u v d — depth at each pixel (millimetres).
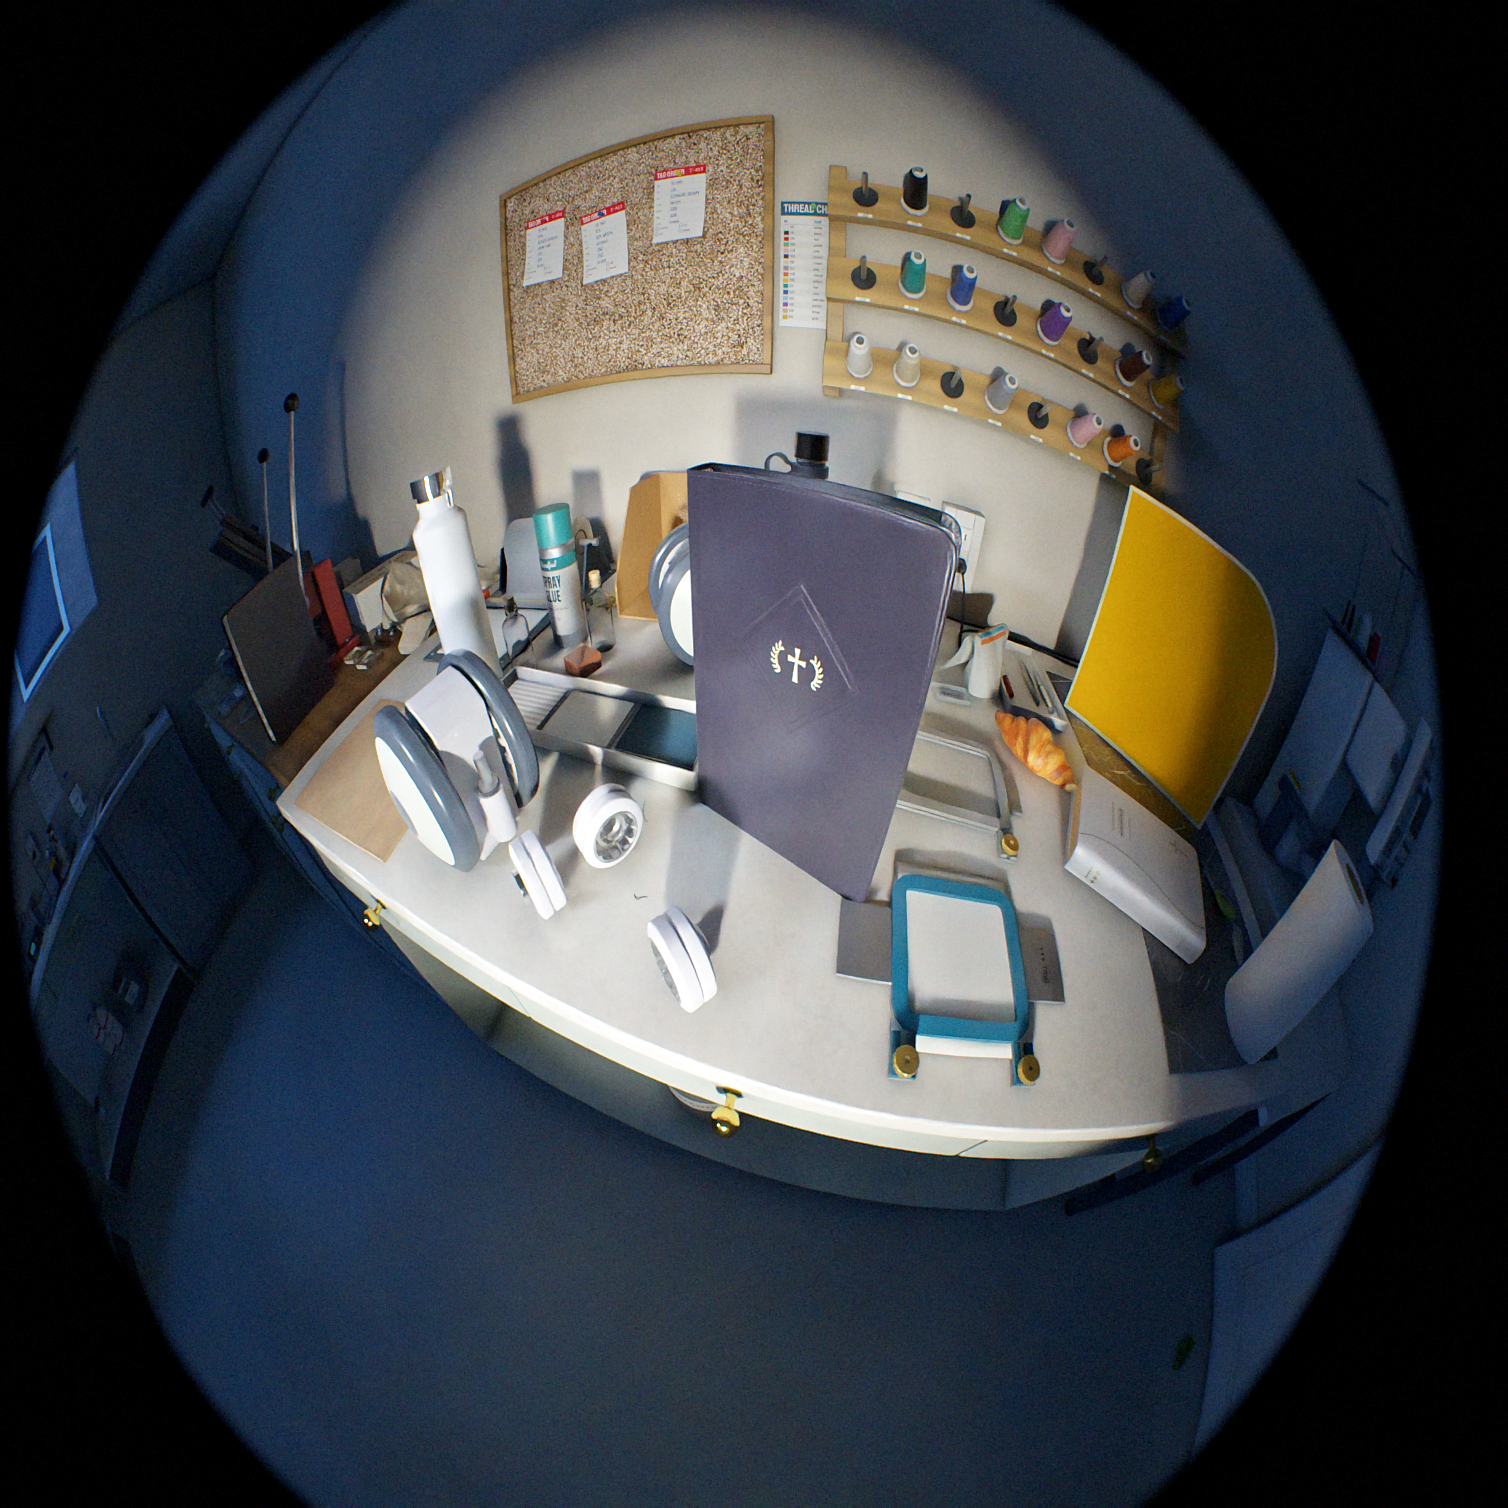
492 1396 449
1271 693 437
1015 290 369
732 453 693
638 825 378
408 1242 664
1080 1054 249
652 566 562
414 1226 699
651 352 603
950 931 331
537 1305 647
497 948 326
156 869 686
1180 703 377
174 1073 575
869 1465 369
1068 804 427
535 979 311
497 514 882
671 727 491
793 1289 713
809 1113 331
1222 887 318
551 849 394
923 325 468
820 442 446
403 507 924
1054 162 180
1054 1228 677
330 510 984
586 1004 301
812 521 225
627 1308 676
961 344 463
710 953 290
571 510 838
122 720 562
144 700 709
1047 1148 287
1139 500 341
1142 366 281
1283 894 373
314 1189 649
